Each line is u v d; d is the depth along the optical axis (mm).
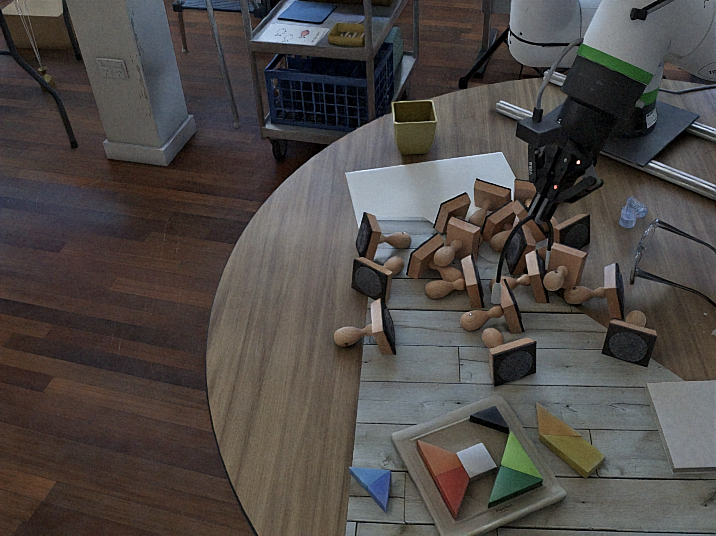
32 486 1871
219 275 2434
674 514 946
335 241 1385
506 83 1780
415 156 1574
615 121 994
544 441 1027
